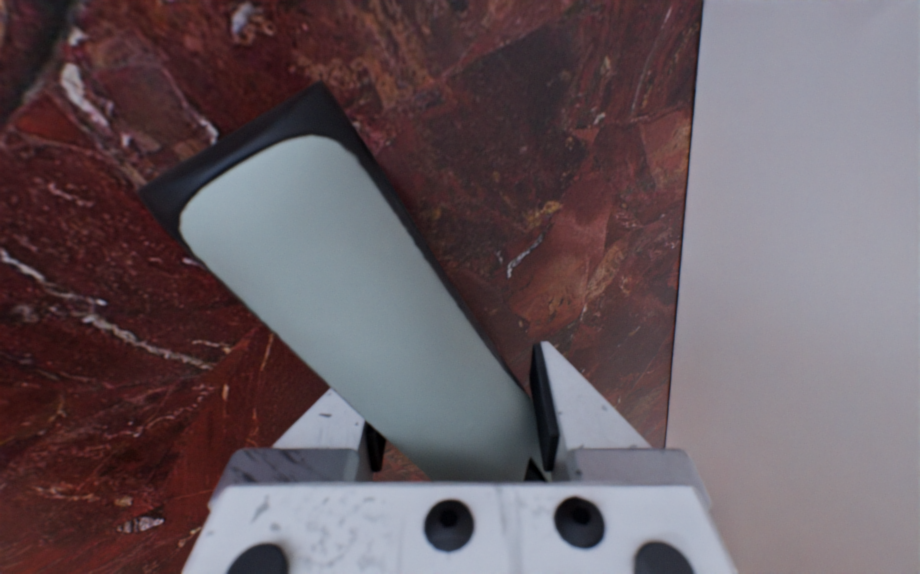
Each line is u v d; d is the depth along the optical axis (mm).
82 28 72
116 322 103
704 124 146
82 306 97
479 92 109
